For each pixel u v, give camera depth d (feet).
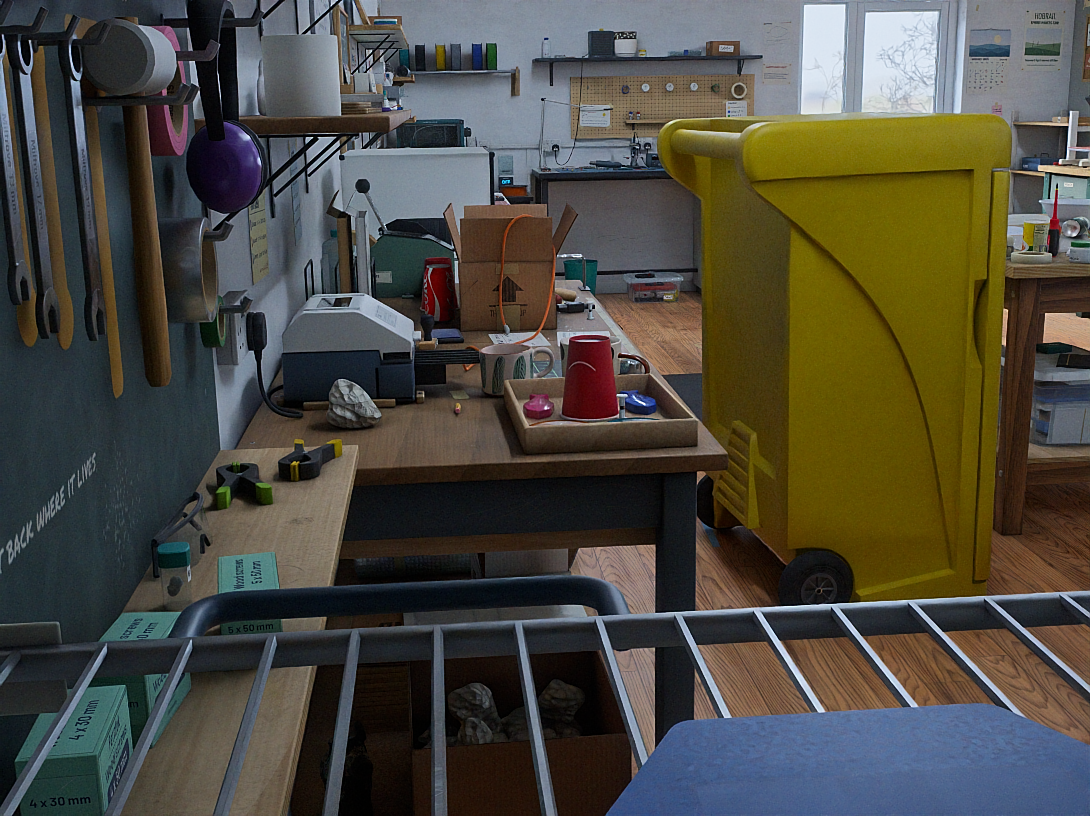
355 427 5.965
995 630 10.777
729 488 12.065
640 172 27.346
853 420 10.661
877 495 10.863
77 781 2.345
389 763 7.473
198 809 2.516
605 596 1.195
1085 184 25.376
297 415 6.167
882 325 10.510
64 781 2.342
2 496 2.591
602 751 6.195
